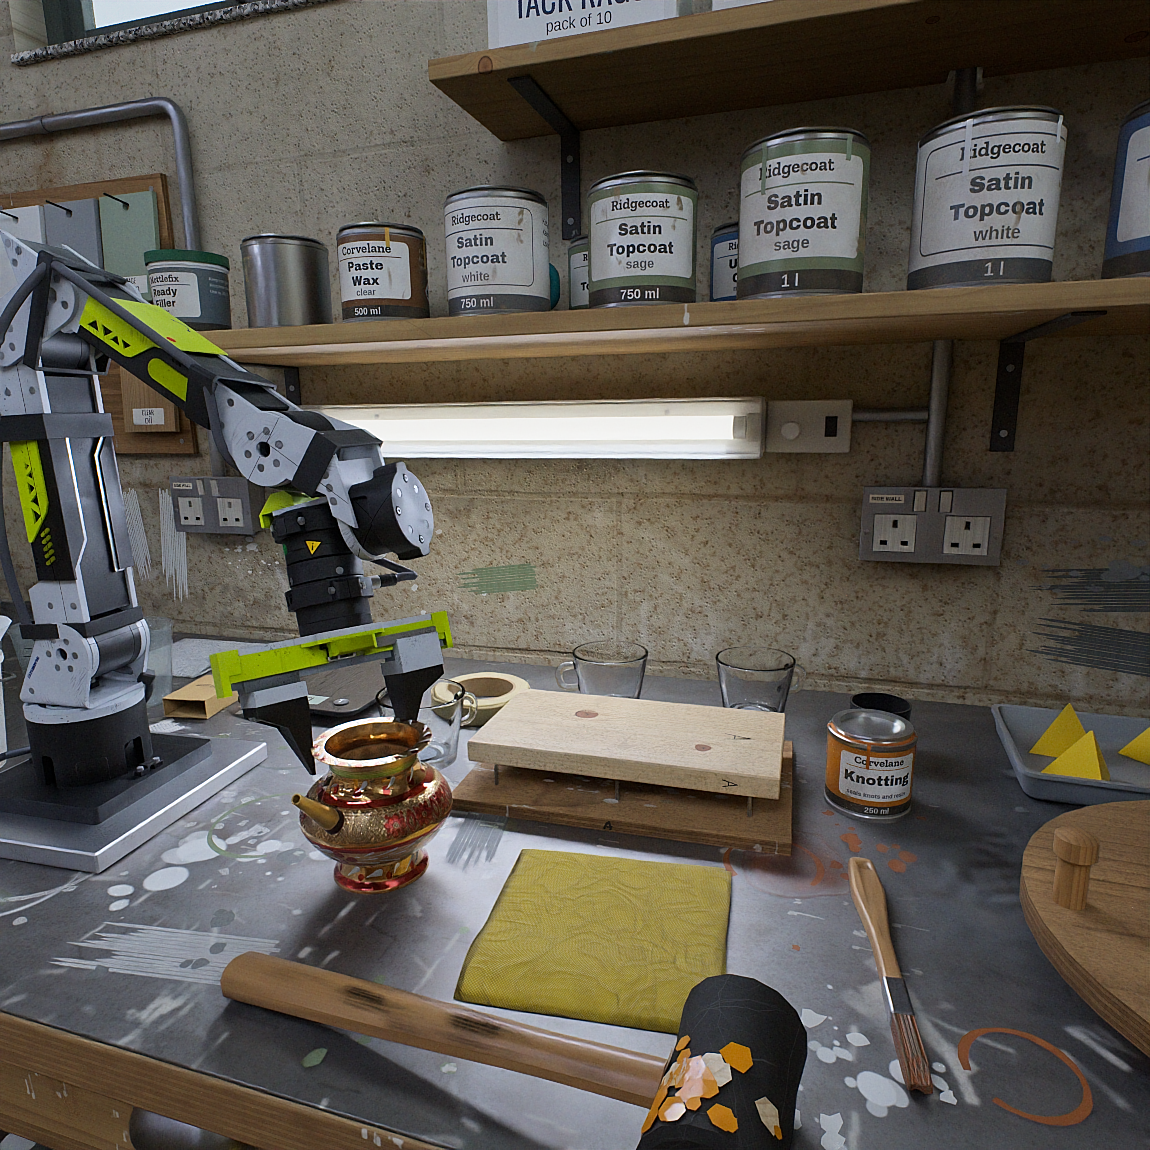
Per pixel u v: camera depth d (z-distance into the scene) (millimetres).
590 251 718
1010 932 518
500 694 961
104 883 588
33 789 669
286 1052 429
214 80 1053
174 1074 423
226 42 1036
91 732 670
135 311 596
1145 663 851
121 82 1098
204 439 1183
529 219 723
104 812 644
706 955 494
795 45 709
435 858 614
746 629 983
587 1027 443
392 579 638
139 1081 434
